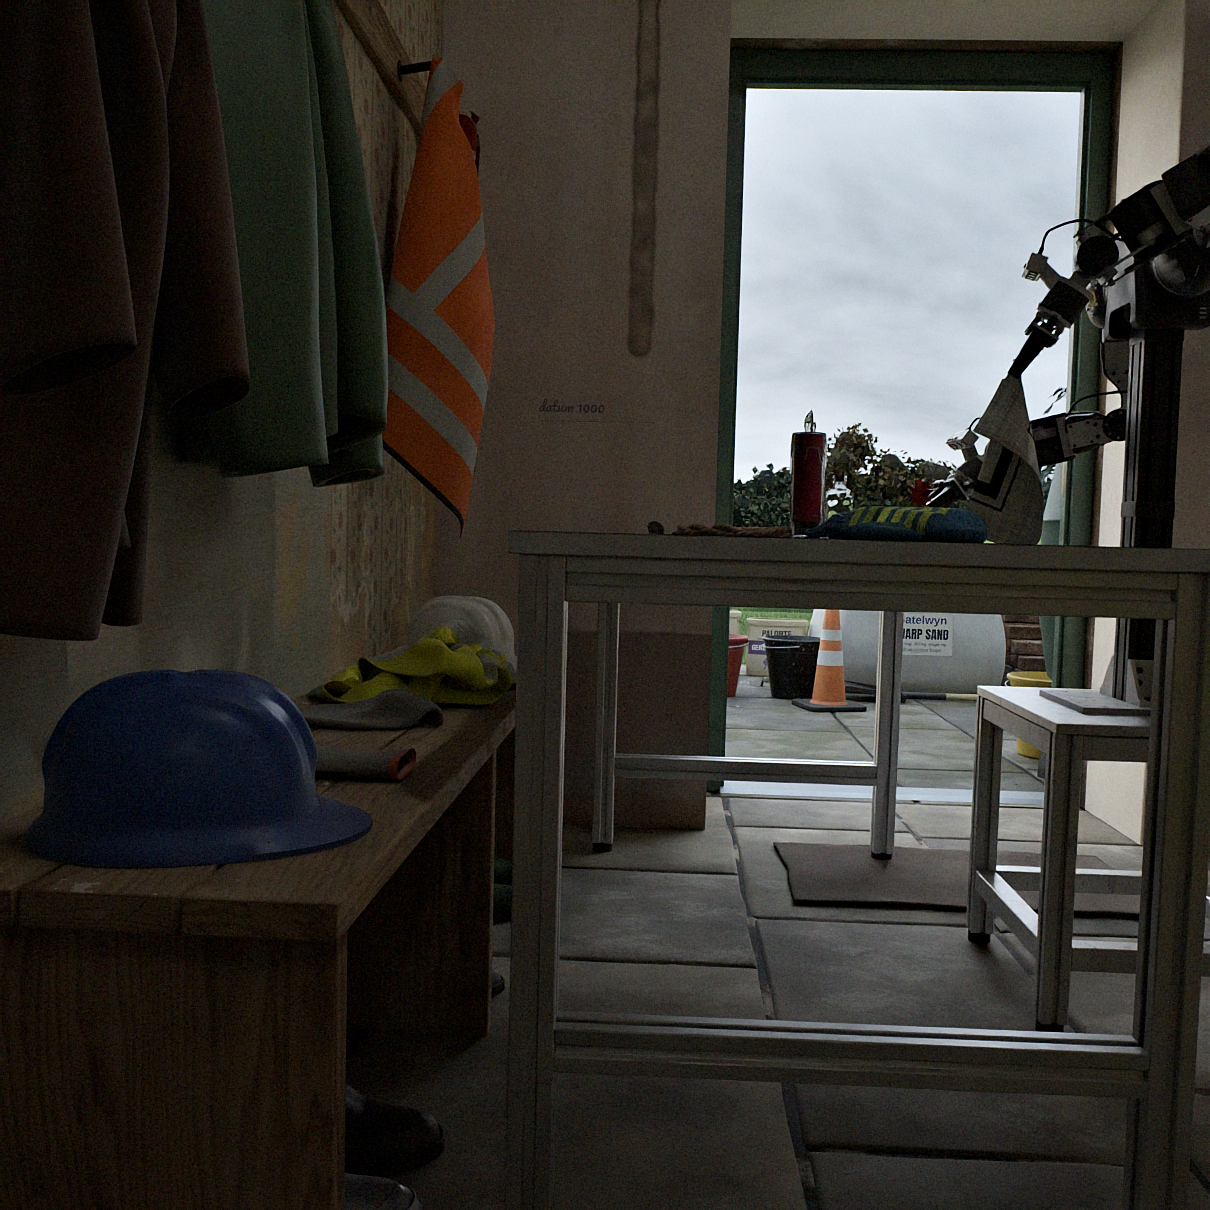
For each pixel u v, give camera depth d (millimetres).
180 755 923
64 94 845
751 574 1154
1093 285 2018
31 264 844
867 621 5679
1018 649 5943
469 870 1675
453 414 2265
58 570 922
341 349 1458
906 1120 1472
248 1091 886
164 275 1039
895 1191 1309
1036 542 1744
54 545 918
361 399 1451
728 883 2481
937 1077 1175
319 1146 886
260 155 1281
